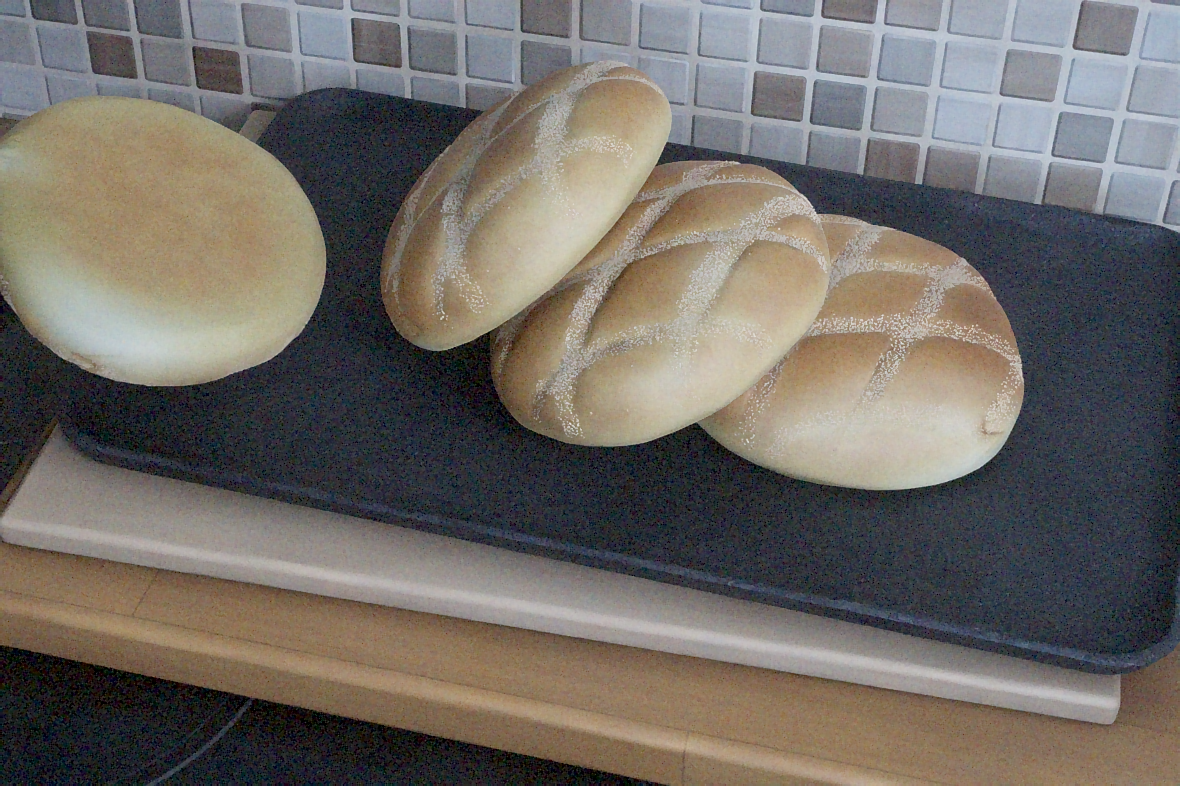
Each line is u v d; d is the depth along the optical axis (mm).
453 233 588
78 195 616
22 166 615
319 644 568
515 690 556
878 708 553
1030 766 539
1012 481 602
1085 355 649
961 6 688
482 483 597
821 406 585
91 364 593
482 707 554
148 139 648
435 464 603
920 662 552
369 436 612
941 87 710
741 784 546
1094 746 545
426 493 593
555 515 587
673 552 576
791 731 547
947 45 699
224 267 620
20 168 614
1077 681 548
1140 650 546
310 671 562
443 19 738
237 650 566
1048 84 700
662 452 609
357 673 560
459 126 742
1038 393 634
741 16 710
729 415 596
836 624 562
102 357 588
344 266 678
